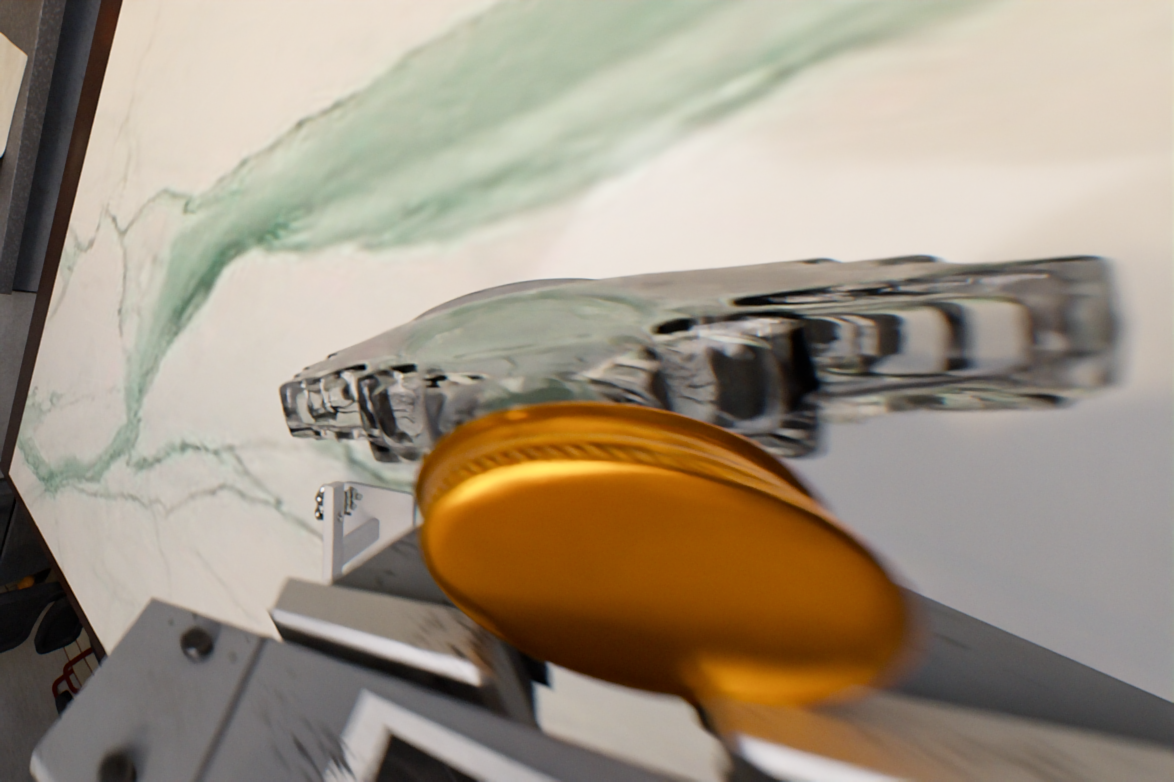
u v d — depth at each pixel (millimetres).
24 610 1010
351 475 277
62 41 565
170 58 388
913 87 128
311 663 56
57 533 671
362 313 264
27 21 533
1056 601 117
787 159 145
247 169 327
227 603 377
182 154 384
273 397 322
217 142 350
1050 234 115
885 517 136
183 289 395
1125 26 107
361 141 258
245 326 339
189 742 54
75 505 612
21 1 544
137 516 483
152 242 427
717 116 156
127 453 491
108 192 486
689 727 171
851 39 135
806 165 142
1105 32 108
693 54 159
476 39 210
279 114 302
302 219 293
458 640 51
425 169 232
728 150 154
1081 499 114
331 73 270
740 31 151
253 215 326
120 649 76
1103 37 109
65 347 603
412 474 247
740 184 153
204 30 353
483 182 212
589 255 184
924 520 131
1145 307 107
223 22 336
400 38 237
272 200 311
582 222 185
